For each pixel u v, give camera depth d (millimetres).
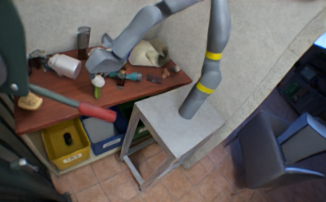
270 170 1036
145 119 777
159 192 1252
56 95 225
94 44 1013
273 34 624
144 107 814
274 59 664
